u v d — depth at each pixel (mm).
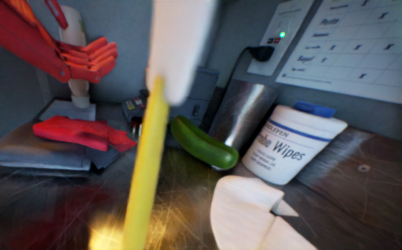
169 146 288
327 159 227
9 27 101
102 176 186
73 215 137
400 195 172
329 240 165
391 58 181
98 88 455
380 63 188
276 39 292
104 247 119
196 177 219
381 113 190
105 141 217
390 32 181
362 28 200
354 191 204
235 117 277
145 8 374
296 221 180
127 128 325
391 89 182
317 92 246
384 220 183
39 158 161
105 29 377
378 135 185
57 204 143
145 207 58
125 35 395
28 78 394
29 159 159
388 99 184
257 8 332
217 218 160
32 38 111
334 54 225
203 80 336
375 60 191
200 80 334
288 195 222
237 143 298
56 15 165
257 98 247
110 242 123
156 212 156
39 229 122
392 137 184
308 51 252
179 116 268
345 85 216
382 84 187
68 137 196
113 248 120
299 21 260
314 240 161
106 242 122
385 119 188
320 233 171
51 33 355
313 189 244
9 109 425
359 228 190
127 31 391
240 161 288
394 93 180
